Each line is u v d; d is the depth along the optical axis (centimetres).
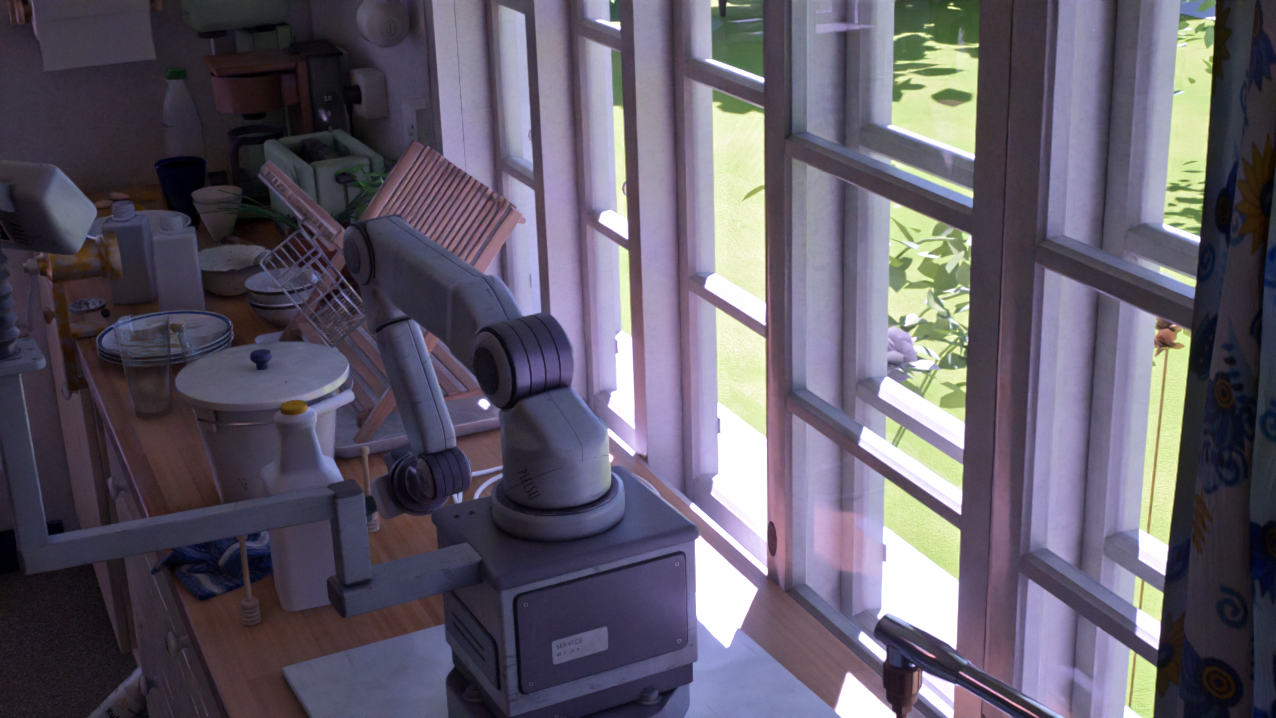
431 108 283.4
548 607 150.6
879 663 175.4
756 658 174.7
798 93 171.6
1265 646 113.0
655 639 157.1
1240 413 106.0
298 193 259.6
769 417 187.6
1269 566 111.9
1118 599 138.2
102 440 307.7
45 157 358.0
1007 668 151.9
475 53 279.4
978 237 144.5
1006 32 135.9
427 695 170.1
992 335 145.1
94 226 310.3
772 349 184.1
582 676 154.6
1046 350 140.3
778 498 189.1
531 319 156.9
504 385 154.2
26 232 130.4
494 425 234.4
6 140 353.7
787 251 177.6
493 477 219.2
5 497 376.8
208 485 221.2
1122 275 128.5
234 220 325.7
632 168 219.1
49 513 382.1
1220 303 107.5
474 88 281.2
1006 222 140.4
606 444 155.0
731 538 209.9
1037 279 138.3
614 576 152.8
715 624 181.4
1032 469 144.0
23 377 370.3
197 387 206.1
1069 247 134.4
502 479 160.1
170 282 281.1
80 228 131.3
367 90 324.2
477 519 158.1
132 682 301.2
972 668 129.7
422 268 167.0
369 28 297.0
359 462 226.5
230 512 140.8
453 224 241.8
